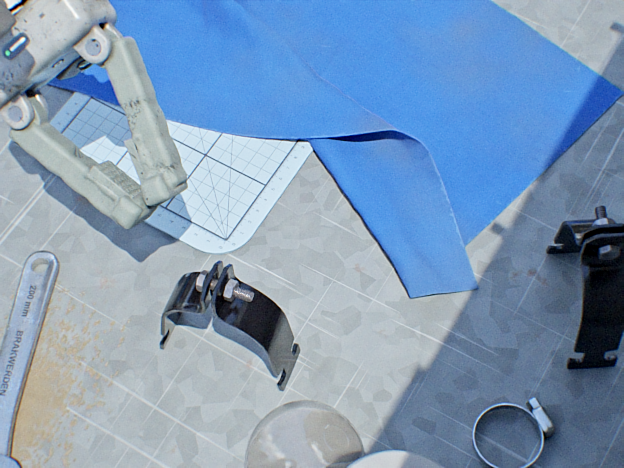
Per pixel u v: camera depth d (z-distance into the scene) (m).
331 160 0.768
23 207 0.771
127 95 0.623
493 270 0.738
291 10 0.845
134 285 0.740
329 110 0.785
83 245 0.755
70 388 0.705
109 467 0.680
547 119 0.794
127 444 0.686
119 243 0.755
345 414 0.692
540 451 0.667
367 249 0.748
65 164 0.644
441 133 0.791
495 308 0.725
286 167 0.778
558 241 0.720
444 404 0.694
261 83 0.804
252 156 0.783
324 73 0.815
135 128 0.626
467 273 0.735
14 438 0.689
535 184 0.770
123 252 0.752
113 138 0.793
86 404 0.700
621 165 0.775
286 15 0.842
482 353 0.710
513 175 0.772
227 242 0.750
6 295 0.738
